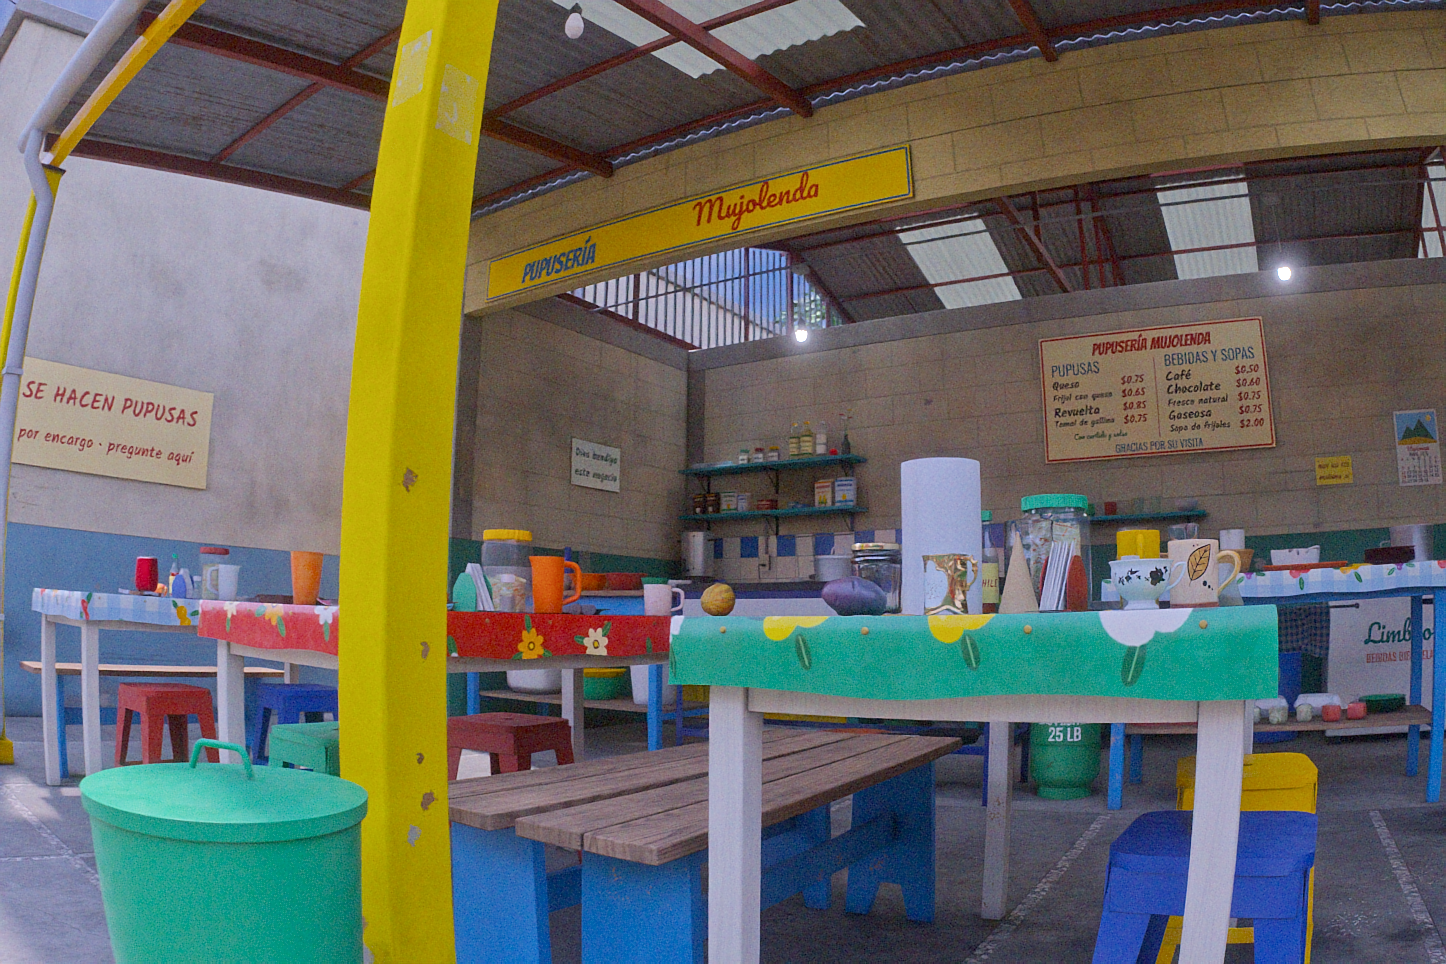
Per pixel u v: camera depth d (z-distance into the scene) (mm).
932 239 4997
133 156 3547
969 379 6017
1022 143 3575
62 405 4481
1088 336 5578
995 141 3643
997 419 5887
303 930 838
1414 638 3043
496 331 5562
